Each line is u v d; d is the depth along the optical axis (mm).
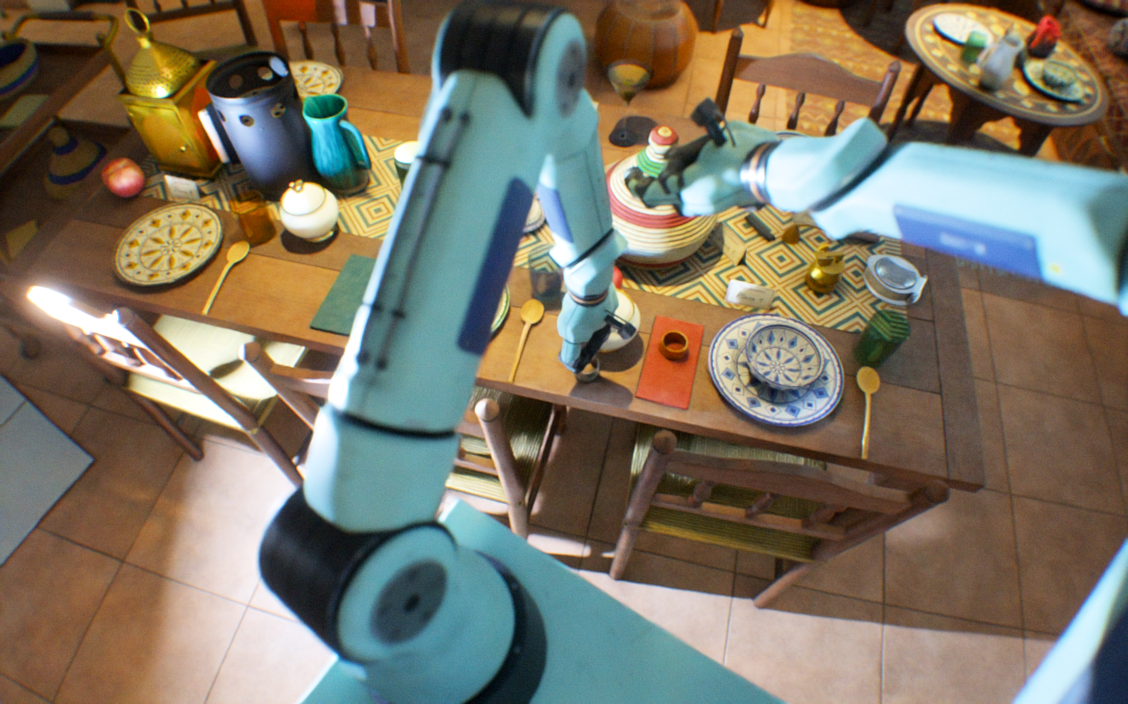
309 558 419
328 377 941
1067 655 296
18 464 1741
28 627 1486
